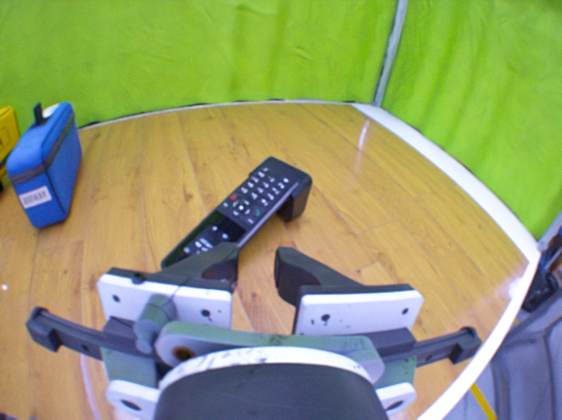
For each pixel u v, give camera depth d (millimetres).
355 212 348
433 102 623
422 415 150
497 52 364
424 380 177
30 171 175
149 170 356
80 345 55
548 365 645
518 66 325
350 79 724
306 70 650
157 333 52
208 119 514
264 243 285
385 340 70
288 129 520
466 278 279
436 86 600
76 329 57
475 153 549
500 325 222
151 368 54
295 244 290
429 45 549
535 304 1017
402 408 53
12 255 186
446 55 522
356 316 72
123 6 325
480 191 491
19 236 211
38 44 250
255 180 279
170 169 364
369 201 372
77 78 381
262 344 50
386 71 712
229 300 66
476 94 477
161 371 59
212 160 395
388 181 426
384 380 59
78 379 129
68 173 266
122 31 368
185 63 500
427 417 147
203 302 65
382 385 57
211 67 535
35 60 271
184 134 452
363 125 620
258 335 53
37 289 174
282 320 219
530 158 381
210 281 73
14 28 167
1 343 104
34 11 179
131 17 355
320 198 360
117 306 63
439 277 277
